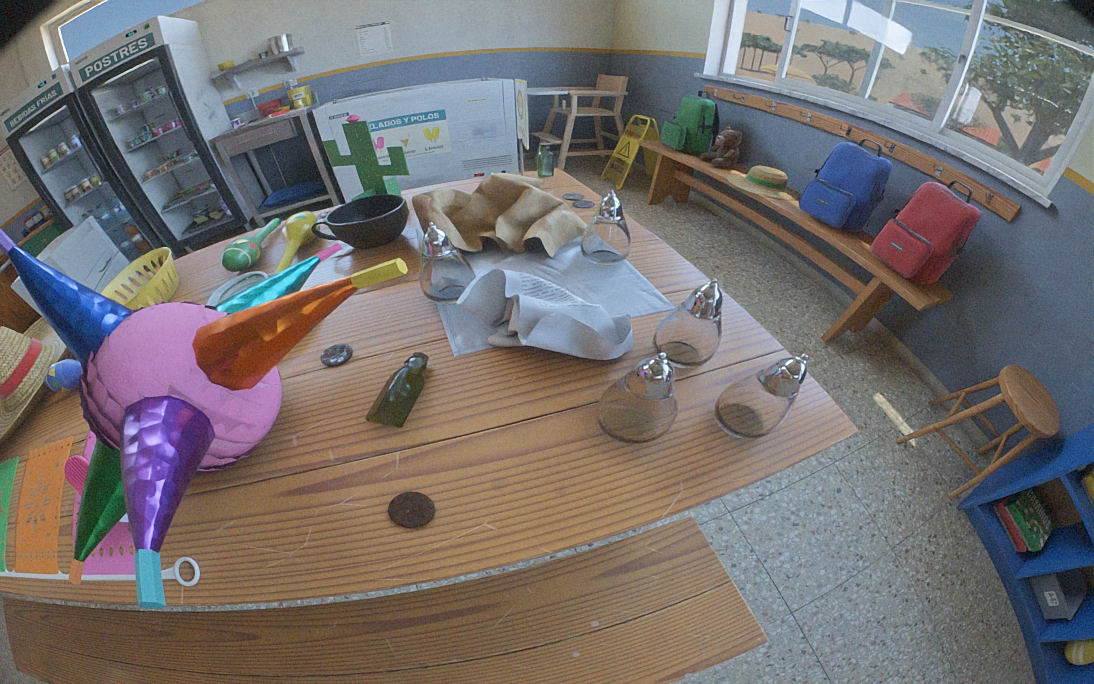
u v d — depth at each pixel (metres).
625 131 1.994
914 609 0.637
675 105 1.770
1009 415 0.837
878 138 0.893
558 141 2.140
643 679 0.342
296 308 0.193
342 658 0.342
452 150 1.900
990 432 0.924
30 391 0.294
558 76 2.027
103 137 0.793
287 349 0.213
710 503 0.936
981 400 0.951
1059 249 0.506
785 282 1.588
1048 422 0.570
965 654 0.464
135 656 0.235
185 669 0.256
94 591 0.145
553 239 0.449
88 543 0.127
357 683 0.316
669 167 1.838
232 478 0.255
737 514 0.912
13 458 0.212
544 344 0.313
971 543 0.740
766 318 1.416
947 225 0.726
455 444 0.288
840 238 1.095
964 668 0.426
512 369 0.337
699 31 1.191
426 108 1.584
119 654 0.222
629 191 2.209
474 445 0.288
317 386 0.322
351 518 0.243
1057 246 0.508
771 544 0.846
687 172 1.899
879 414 1.109
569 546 0.236
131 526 0.095
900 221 0.876
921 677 0.461
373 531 0.238
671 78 1.633
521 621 0.407
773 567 0.801
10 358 0.254
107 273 1.267
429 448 0.285
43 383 0.277
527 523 0.247
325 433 0.290
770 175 1.266
